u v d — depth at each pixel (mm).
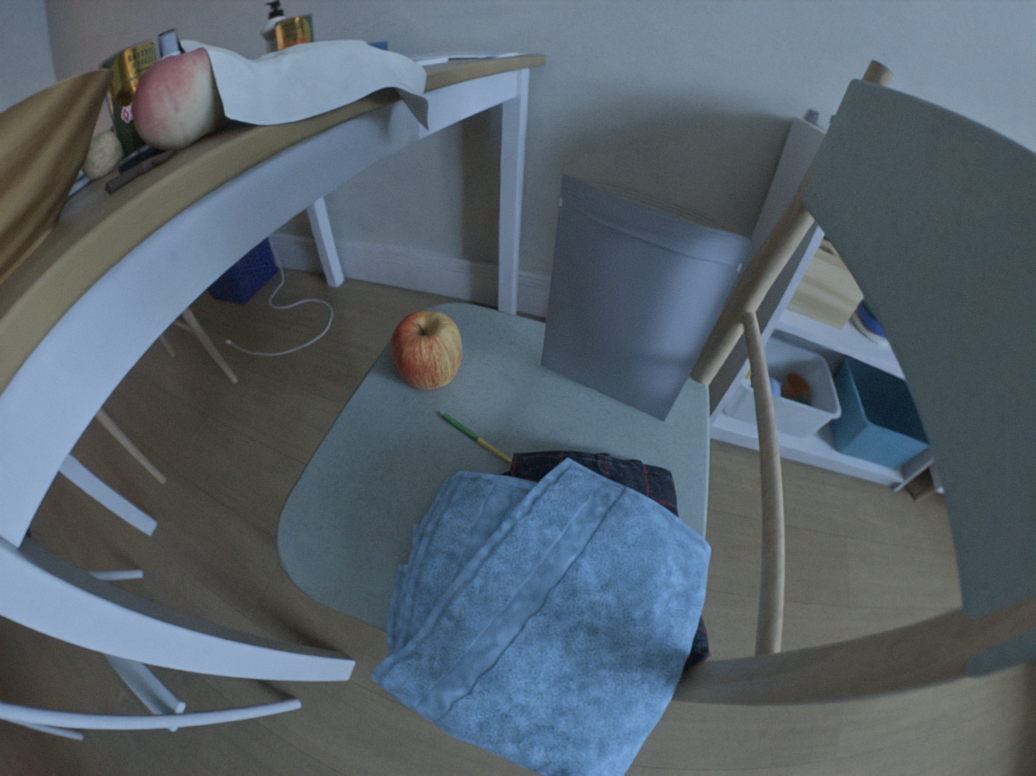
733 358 787
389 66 254
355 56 214
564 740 166
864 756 372
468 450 369
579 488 289
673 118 671
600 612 222
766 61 499
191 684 455
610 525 263
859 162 171
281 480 794
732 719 507
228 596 602
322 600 268
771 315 620
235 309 1181
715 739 484
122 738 294
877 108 144
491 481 291
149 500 698
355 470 347
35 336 77
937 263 106
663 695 185
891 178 139
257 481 784
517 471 315
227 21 592
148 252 157
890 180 140
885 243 147
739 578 701
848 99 178
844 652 99
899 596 616
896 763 323
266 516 733
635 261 280
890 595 624
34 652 290
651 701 182
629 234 266
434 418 390
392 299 1219
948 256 99
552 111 739
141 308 164
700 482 356
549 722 175
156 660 168
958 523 74
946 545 681
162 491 722
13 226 70
